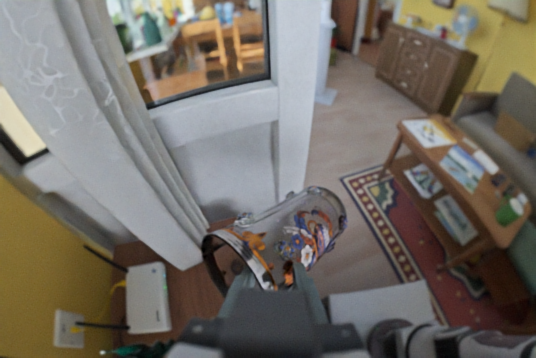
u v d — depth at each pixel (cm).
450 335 21.4
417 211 106.9
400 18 194.5
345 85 221.8
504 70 100.8
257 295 7.3
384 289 54.8
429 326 31.7
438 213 86.0
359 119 172.8
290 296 7.3
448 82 140.9
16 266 18.3
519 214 42.4
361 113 179.7
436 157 74.4
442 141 81.2
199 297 40.4
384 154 141.8
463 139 82.7
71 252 34.8
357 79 235.9
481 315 58.5
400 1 179.8
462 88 151.2
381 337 41.1
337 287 84.5
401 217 105.5
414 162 111.6
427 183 98.2
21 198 23.6
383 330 43.0
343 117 174.9
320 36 153.7
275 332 5.1
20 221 22.2
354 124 167.6
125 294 39.3
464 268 78.1
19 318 14.4
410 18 160.9
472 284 71.0
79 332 25.4
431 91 164.4
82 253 38.7
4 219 18.4
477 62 125.4
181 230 34.2
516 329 35.2
